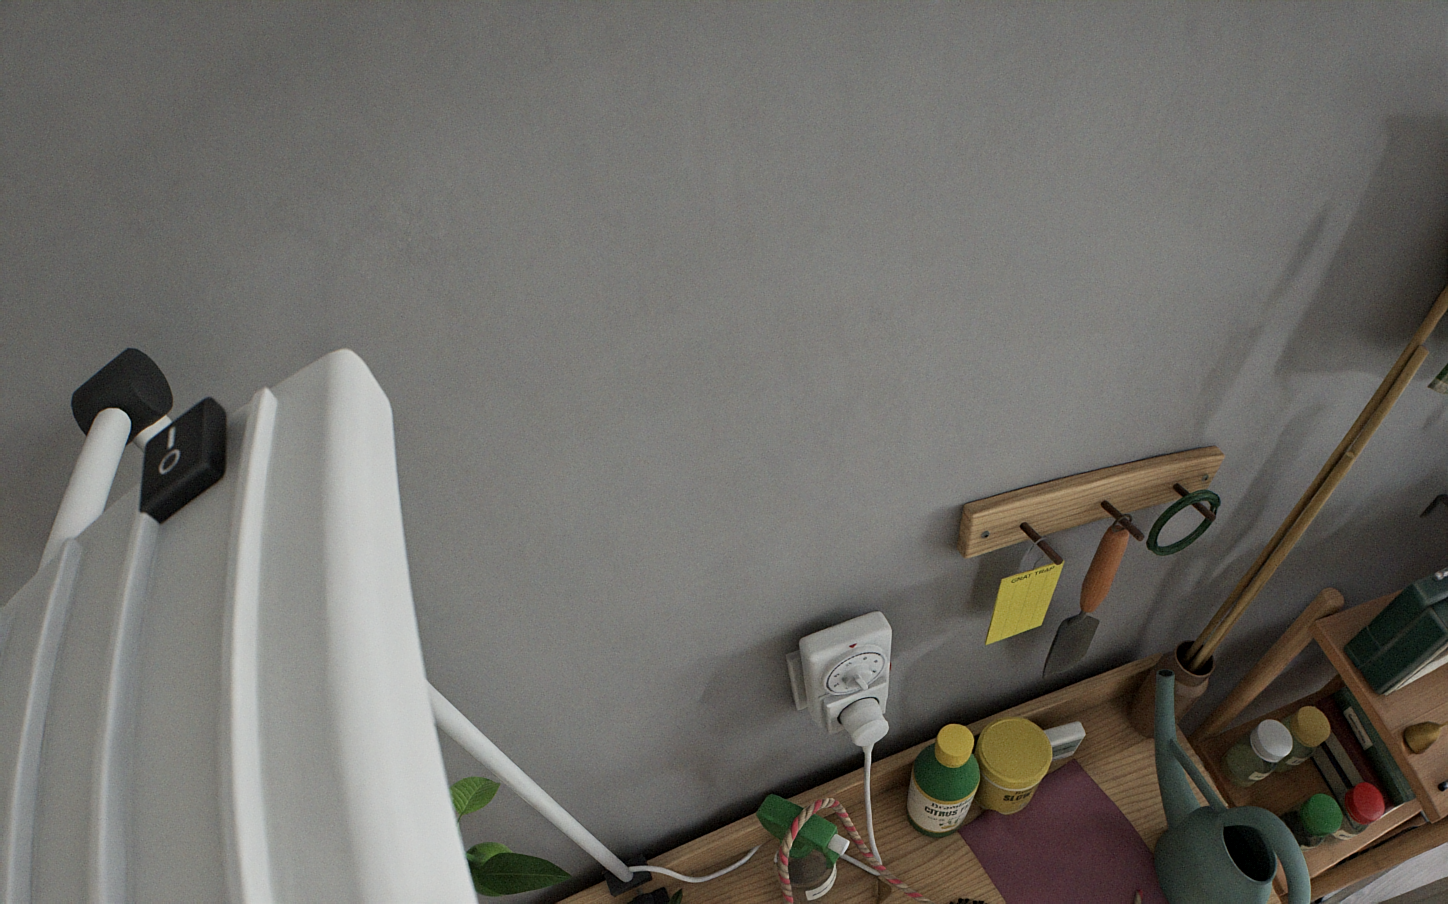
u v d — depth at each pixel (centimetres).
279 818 7.0
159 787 7.3
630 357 25.8
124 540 8.9
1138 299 31.1
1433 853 161.4
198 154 9.0
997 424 38.8
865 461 38.2
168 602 8.2
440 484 27.3
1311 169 22.1
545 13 10.3
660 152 17.0
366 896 6.8
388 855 7.0
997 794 76.6
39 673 7.7
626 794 64.9
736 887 80.7
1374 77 15.6
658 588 41.6
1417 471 61.2
